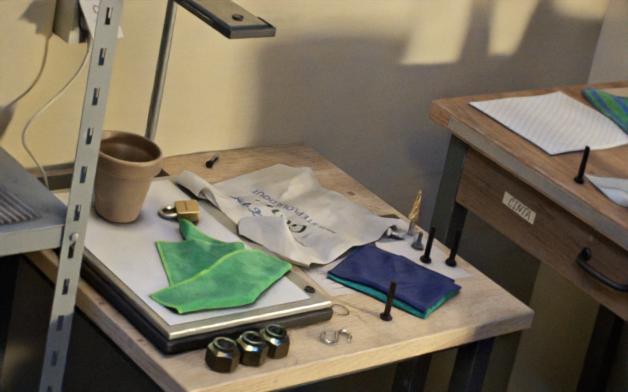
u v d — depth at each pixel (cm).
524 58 341.6
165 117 284.8
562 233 281.0
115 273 239.8
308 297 247.3
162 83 268.9
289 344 236.4
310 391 338.1
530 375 378.2
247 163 293.5
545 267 372.2
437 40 322.2
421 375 313.1
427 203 339.3
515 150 283.8
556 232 282.0
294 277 252.1
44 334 285.8
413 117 326.3
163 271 243.8
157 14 275.0
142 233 252.8
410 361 311.4
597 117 307.0
